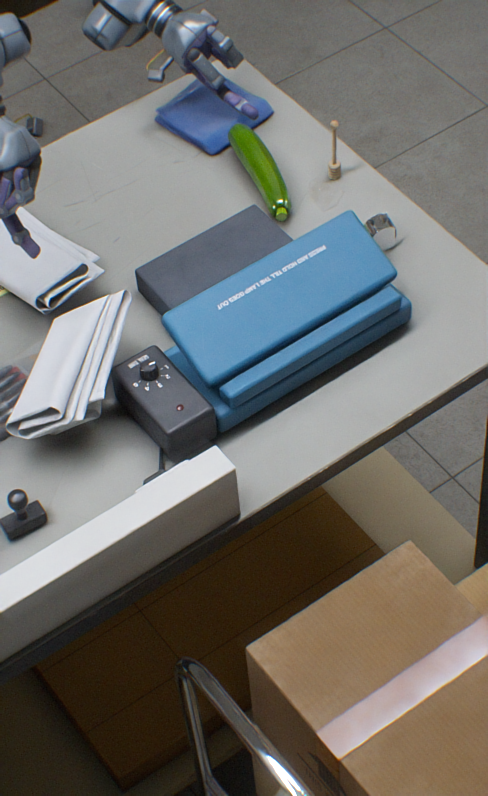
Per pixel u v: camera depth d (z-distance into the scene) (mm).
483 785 1946
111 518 2004
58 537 2113
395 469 2942
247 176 2535
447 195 3717
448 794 1942
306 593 2717
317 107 3943
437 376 2249
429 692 2034
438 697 2029
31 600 1950
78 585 1992
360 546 2771
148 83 4043
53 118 3979
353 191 2498
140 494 2026
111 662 2653
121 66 4094
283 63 4061
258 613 2698
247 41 4128
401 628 2099
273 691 2080
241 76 2695
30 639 2002
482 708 2014
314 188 2508
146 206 2505
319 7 4204
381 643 2086
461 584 2371
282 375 2196
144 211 2498
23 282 2324
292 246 2249
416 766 1969
